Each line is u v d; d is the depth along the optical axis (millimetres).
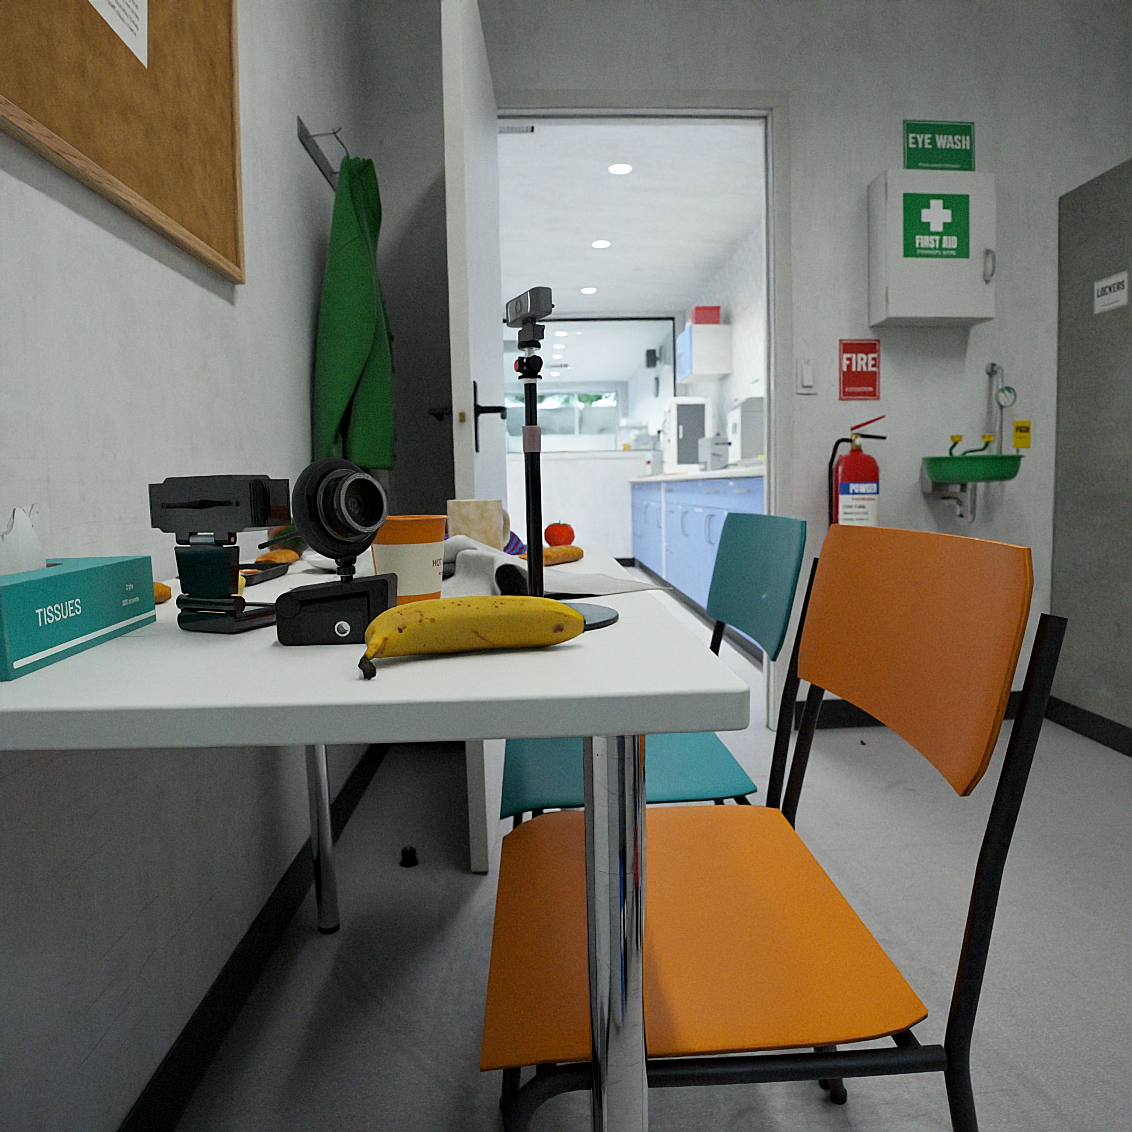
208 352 1230
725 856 862
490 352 2047
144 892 977
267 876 1423
